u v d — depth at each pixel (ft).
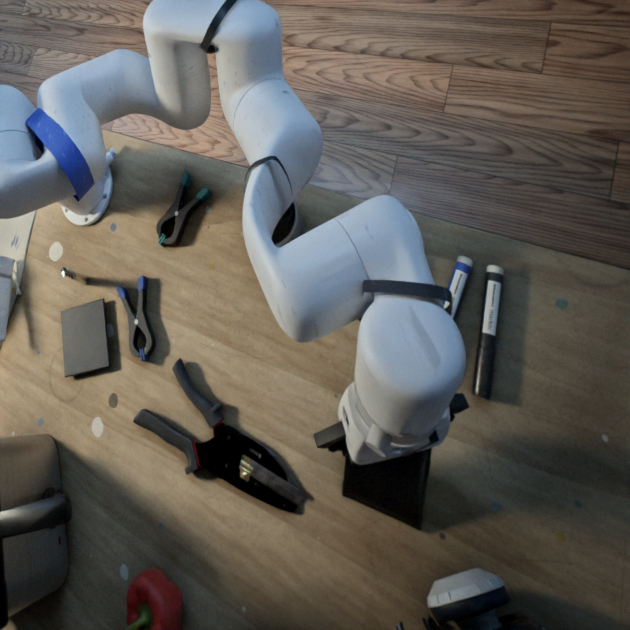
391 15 5.278
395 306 1.269
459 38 4.889
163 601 2.213
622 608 1.674
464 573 1.727
